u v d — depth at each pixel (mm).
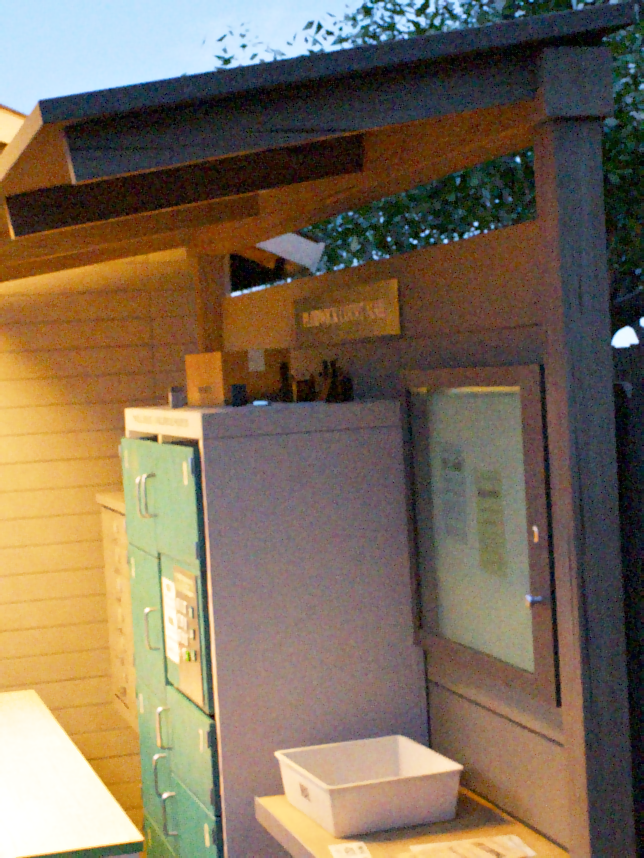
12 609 5685
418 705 3778
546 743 3147
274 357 4248
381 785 3257
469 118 3079
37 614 5711
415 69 2726
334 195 3931
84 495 5748
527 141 3054
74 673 5752
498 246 3213
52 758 4401
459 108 2750
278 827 3397
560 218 2780
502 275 3203
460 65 2749
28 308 5677
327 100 2683
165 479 3934
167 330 5818
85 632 5761
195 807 3849
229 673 3647
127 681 5120
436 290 3560
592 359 2804
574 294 2791
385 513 3744
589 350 2802
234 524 3642
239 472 3643
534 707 3192
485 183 8230
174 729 4032
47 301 5696
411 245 10130
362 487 3727
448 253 3476
